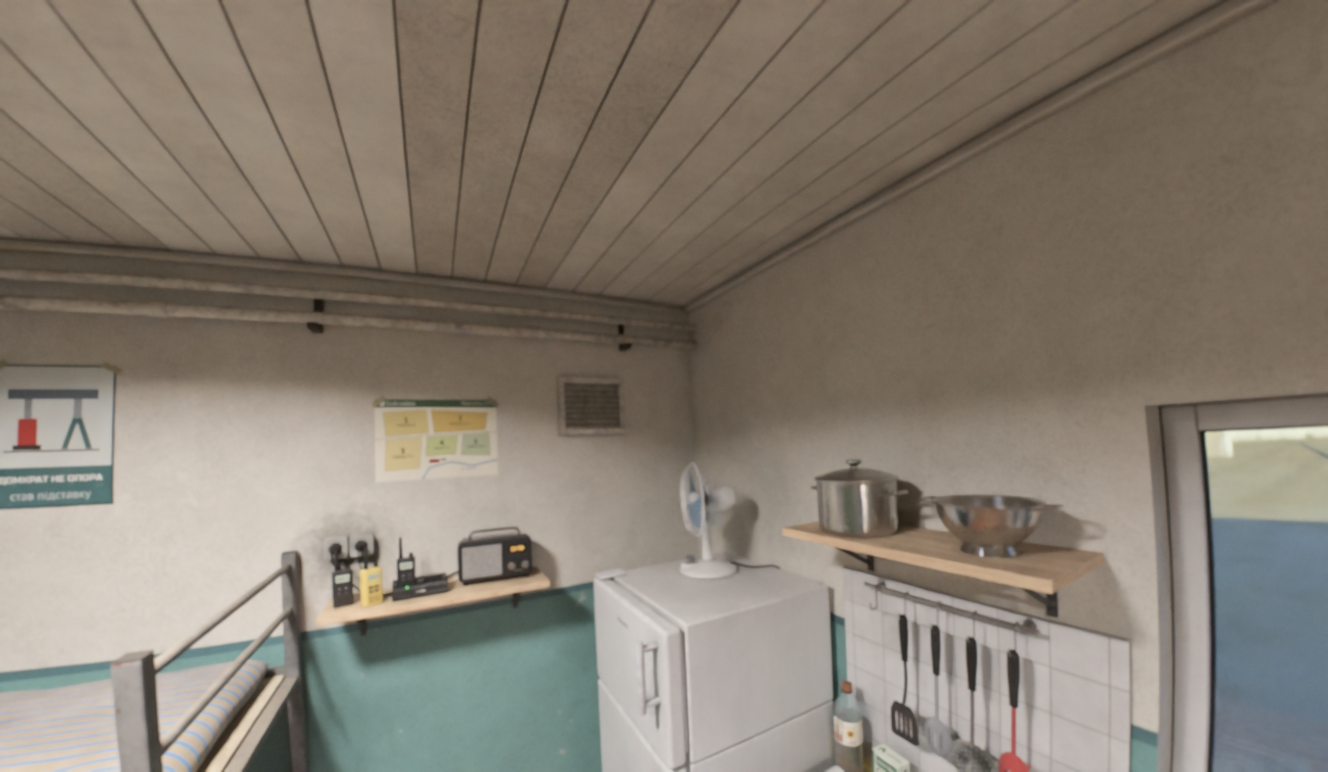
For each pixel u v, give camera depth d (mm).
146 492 1196
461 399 1629
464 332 1594
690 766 1073
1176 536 736
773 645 1213
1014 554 788
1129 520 733
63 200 935
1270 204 560
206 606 1241
